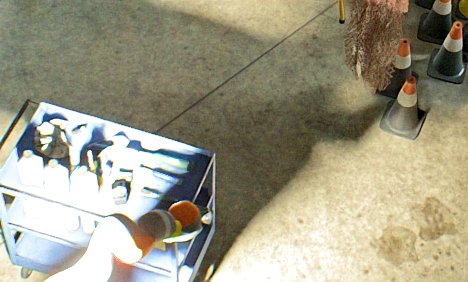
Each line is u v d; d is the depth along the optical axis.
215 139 6.669
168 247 5.582
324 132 6.816
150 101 6.778
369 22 6.189
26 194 5.296
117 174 5.407
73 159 5.456
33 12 7.089
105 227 4.506
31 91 6.700
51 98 6.689
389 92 7.065
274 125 6.796
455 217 6.559
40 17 7.072
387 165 6.726
